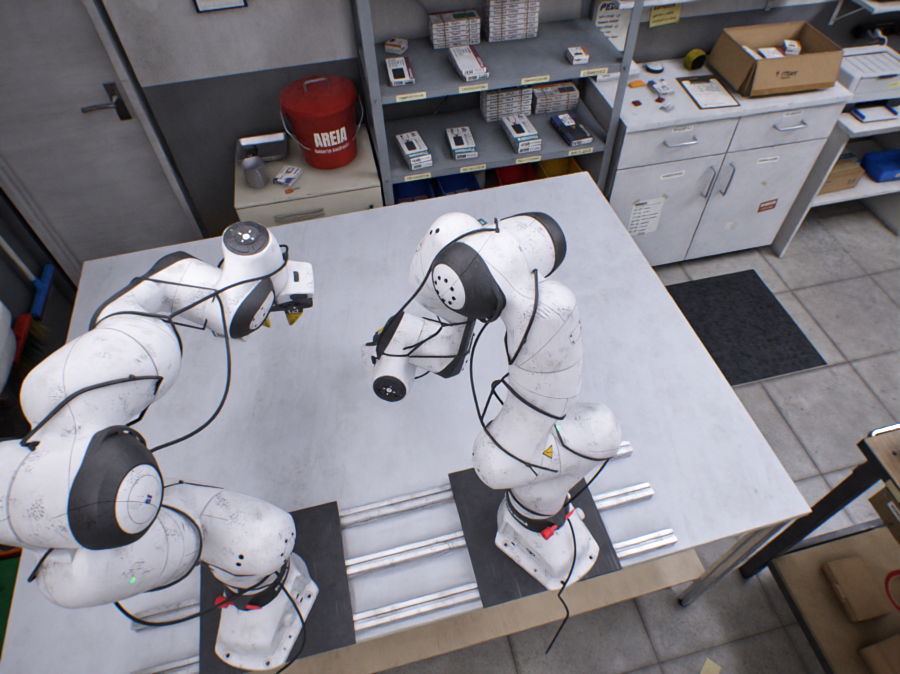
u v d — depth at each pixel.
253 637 1.021
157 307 0.851
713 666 1.806
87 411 0.582
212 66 2.058
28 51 1.931
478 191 1.982
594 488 1.299
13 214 2.308
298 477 1.331
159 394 0.686
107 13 1.922
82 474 0.539
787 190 2.614
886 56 2.417
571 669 1.812
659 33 2.353
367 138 2.294
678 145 2.218
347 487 1.313
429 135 2.297
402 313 1.160
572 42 2.093
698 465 1.328
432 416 1.426
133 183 2.395
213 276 0.882
